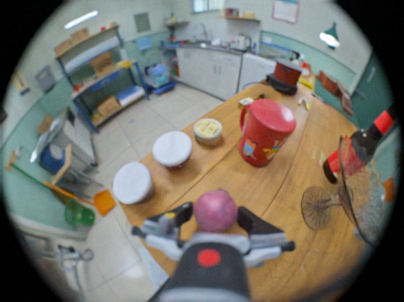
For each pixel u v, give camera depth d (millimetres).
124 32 1247
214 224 149
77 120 1189
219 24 1218
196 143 311
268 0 521
